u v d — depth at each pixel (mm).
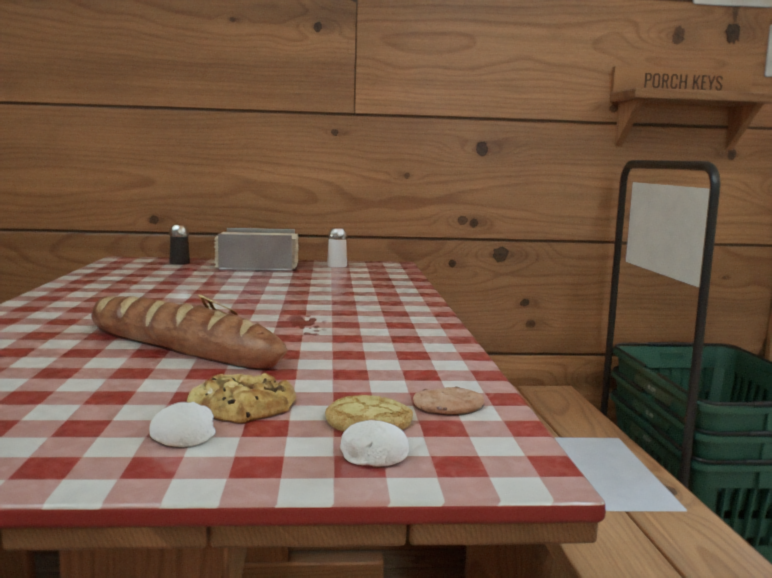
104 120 1605
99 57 1581
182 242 1544
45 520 488
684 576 950
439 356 884
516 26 1633
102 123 1606
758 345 1813
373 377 791
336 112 1638
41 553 1773
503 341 1763
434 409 679
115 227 1648
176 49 1590
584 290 1755
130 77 1593
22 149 1603
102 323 935
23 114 1590
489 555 1657
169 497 503
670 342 1749
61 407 672
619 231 1665
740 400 1689
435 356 883
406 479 542
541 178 1699
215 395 658
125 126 1610
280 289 1296
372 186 1673
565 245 1732
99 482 522
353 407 646
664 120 1696
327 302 1192
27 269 1650
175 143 1625
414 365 842
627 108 1630
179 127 1619
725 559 991
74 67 1581
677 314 1783
